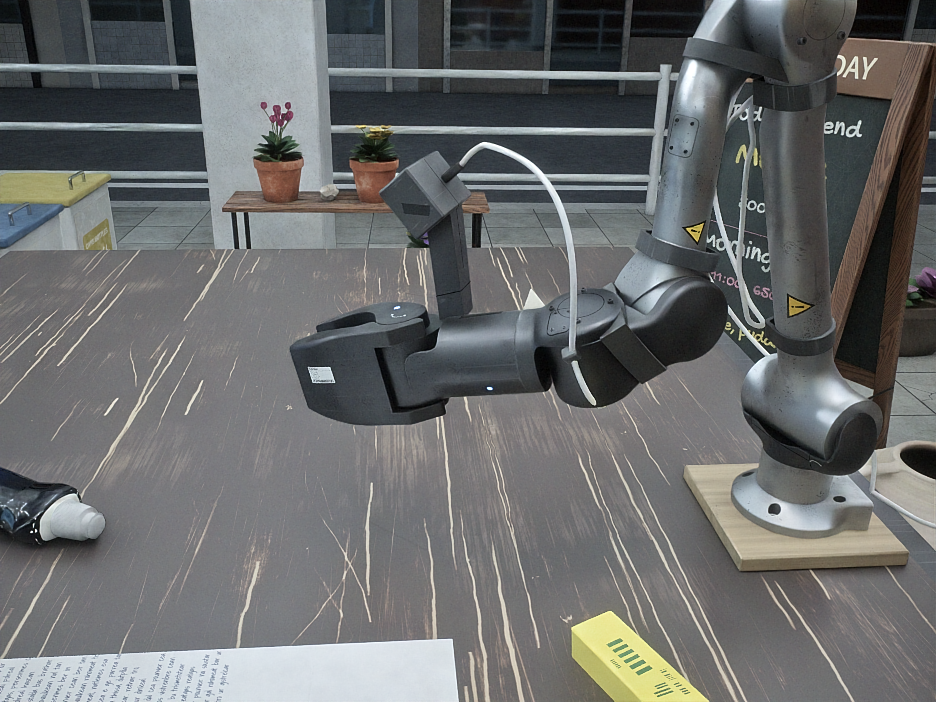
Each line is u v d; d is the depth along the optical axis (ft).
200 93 9.244
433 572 2.368
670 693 1.861
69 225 7.496
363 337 2.141
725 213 6.569
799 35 1.824
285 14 8.962
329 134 10.525
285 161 8.584
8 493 2.459
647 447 3.033
